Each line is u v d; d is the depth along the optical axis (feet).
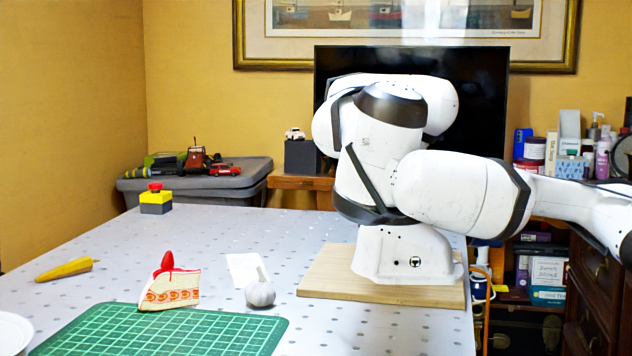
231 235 5.437
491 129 8.323
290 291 4.208
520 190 2.888
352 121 3.192
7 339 3.406
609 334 5.702
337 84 4.281
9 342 3.369
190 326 3.658
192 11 9.759
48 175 7.662
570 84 8.945
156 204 6.062
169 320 3.736
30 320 3.744
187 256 4.891
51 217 7.759
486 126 8.326
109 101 9.011
